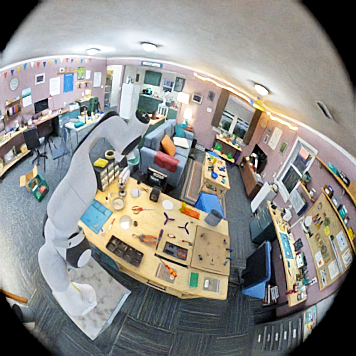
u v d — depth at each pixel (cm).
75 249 21.7
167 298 105.2
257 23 33.1
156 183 215.6
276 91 128.5
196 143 444.5
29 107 141.6
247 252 172.4
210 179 231.0
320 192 84.3
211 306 101.0
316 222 77.9
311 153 123.2
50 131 254.8
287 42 27.8
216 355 42.2
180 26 85.9
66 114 257.6
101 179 88.9
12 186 94.3
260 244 187.2
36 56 79.3
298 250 96.8
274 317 61.7
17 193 97.1
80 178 25.7
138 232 81.7
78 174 25.7
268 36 38.0
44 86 165.5
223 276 67.7
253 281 77.4
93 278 54.1
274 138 264.9
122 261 62.6
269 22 24.5
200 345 57.5
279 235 120.1
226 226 105.1
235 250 173.9
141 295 101.1
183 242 84.9
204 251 80.5
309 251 72.5
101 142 308.0
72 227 23.5
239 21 42.6
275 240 165.4
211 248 83.3
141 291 104.9
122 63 358.5
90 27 75.9
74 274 49.1
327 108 36.0
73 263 20.4
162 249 77.0
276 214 156.3
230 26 54.9
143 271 62.0
